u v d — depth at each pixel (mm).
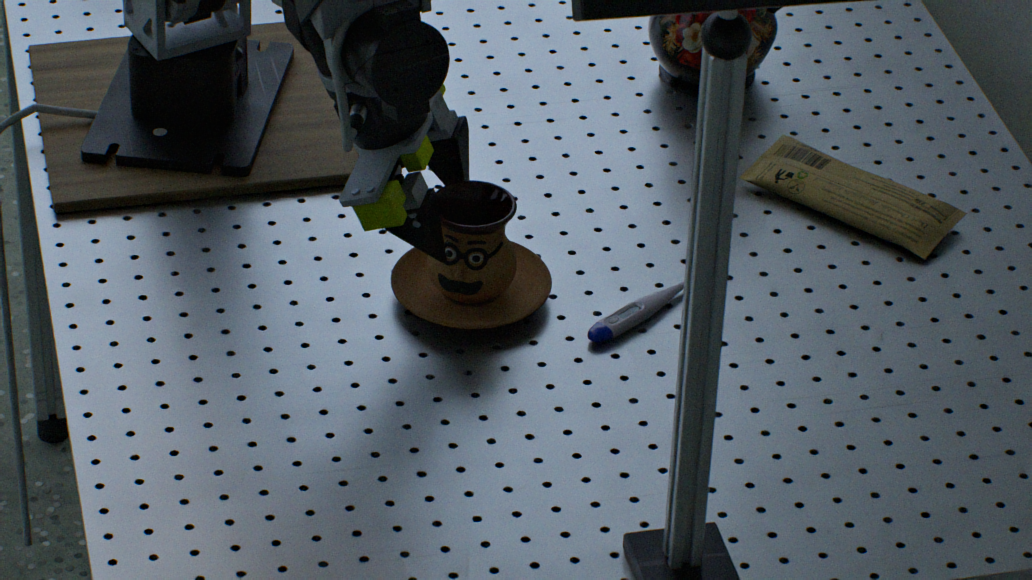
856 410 1894
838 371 1929
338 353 1929
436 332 1952
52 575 2914
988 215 2090
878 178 2093
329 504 1799
